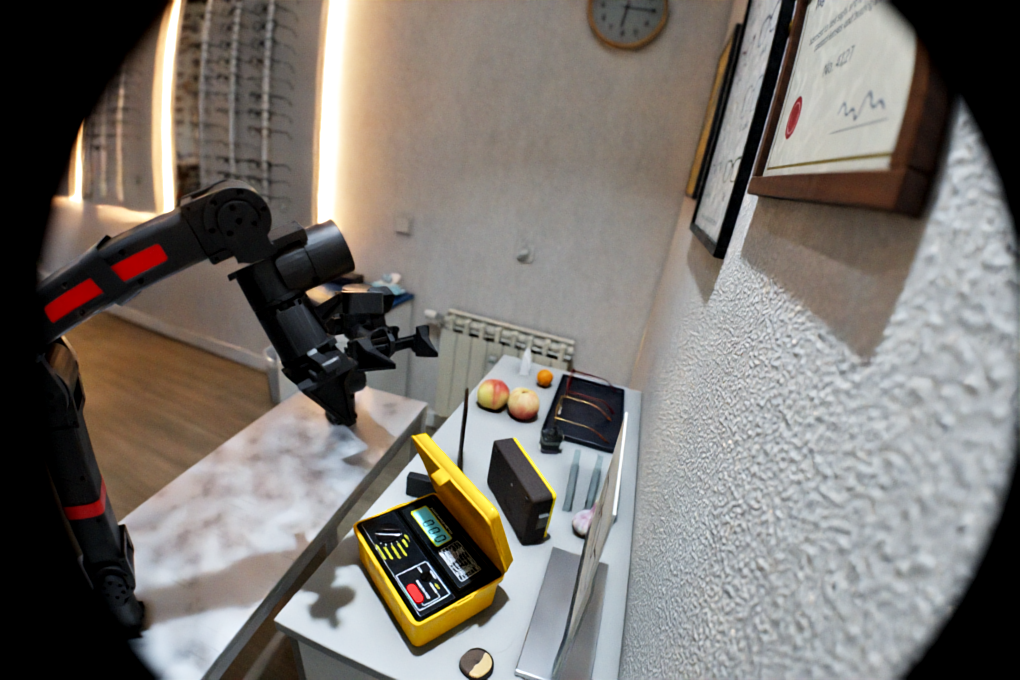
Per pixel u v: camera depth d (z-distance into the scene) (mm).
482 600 599
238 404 2298
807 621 200
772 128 485
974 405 135
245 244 383
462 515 678
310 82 1854
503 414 1113
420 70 1805
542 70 1688
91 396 2053
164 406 2140
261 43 1675
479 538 644
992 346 131
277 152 2020
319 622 548
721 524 372
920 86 174
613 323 1978
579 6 1568
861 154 254
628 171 1742
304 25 1766
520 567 699
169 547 594
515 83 1731
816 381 272
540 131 1774
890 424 185
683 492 536
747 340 445
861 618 161
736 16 1237
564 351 1987
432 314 2119
